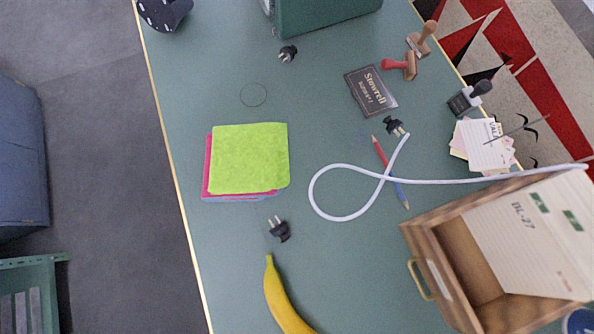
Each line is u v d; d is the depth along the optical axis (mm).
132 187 1357
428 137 475
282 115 490
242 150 442
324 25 537
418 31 549
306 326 367
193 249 418
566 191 336
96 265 1242
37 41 1650
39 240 1279
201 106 497
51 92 1535
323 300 394
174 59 531
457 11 660
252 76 517
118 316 1176
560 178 341
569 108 498
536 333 380
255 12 567
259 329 383
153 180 1368
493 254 391
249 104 498
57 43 1644
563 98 502
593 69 444
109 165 1395
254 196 427
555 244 321
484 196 360
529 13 507
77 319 1173
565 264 315
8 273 1124
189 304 1189
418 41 512
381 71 519
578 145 506
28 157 1273
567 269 313
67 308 1187
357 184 449
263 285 401
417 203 438
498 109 646
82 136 1448
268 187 424
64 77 1567
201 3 576
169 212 1317
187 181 452
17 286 1108
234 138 449
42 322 1066
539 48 511
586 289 305
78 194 1348
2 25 1691
